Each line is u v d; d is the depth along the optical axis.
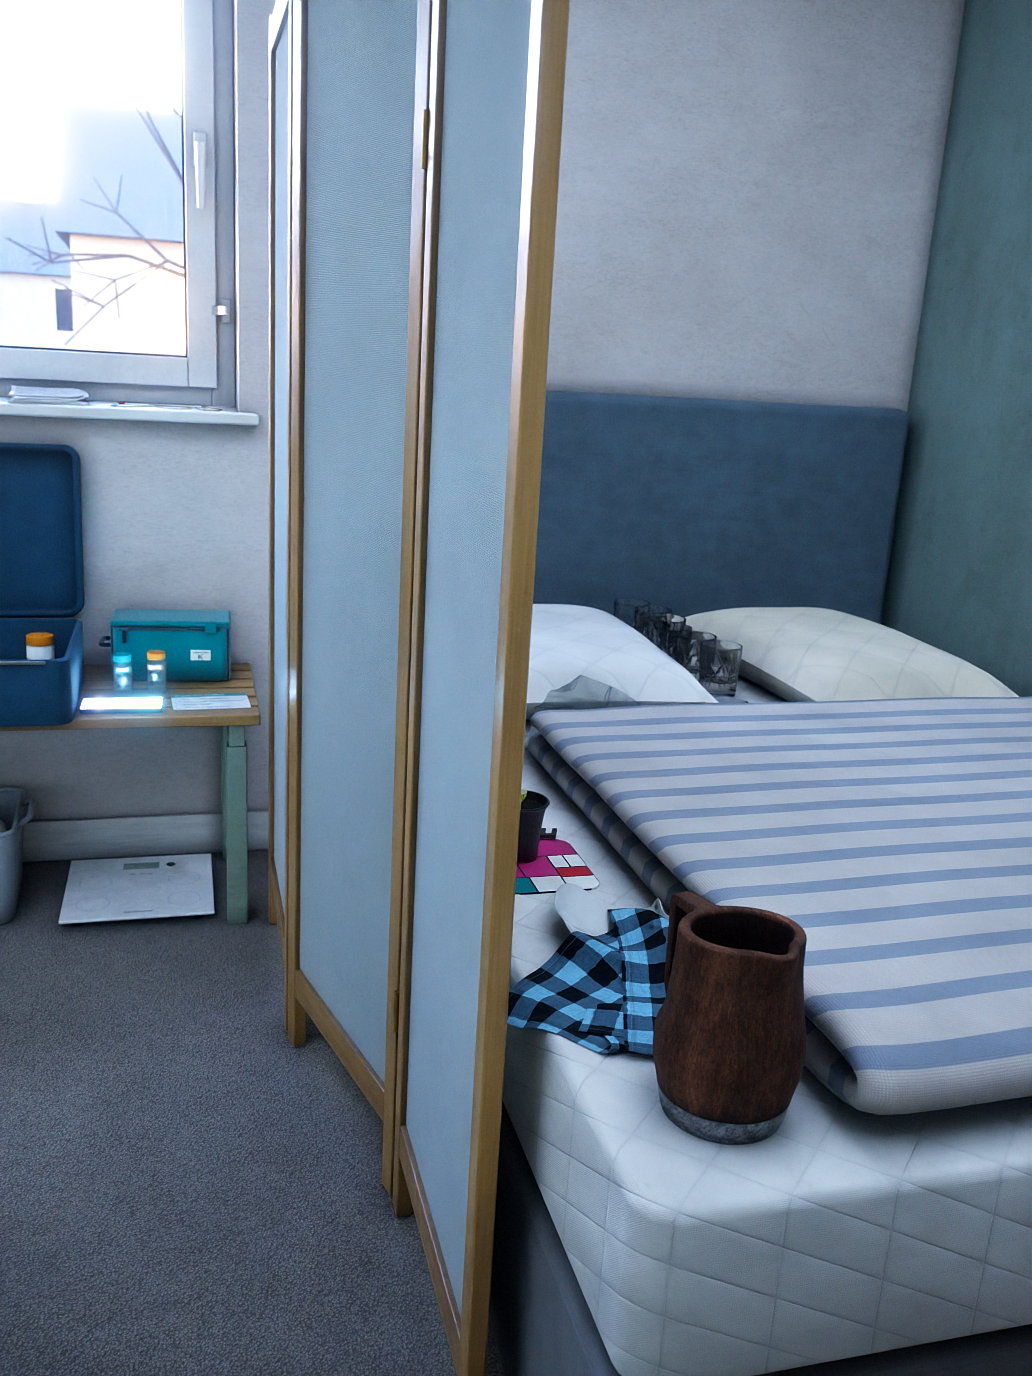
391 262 1.467
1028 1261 1.055
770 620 2.549
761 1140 1.033
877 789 1.641
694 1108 1.018
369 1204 1.702
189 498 2.593
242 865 2.447
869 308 2.883
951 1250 1.026
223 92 2.537
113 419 2.482
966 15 2.734
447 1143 1.371
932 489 2.890
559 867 1.549
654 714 1.920
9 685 2.172
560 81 0.926
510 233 1.041
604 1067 1.125
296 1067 2.010
